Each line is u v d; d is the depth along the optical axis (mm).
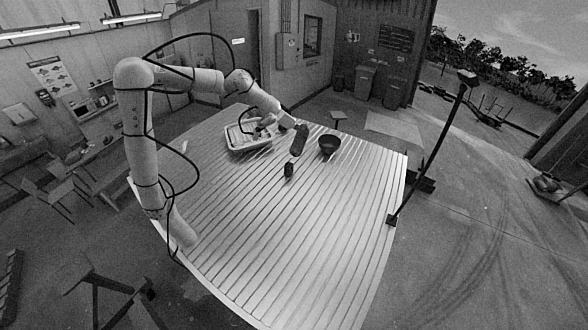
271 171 1047
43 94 1361
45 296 673
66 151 1927
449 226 1641
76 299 759
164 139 2871
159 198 439
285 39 2321
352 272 619
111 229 1386
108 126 2349
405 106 4215
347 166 1097
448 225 1653
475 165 2556
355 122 3395
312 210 856
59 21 1260
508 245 1290
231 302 508
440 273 1239
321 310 513
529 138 4211
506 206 1756
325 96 4371
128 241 1337
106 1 1693
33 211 1252
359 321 462
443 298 1047
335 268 636
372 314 1059
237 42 2022
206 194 893
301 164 1101
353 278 599
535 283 892
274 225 787
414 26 2875
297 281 595
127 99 242
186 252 623
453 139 3256
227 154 1152
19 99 1108
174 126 3241
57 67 1427
